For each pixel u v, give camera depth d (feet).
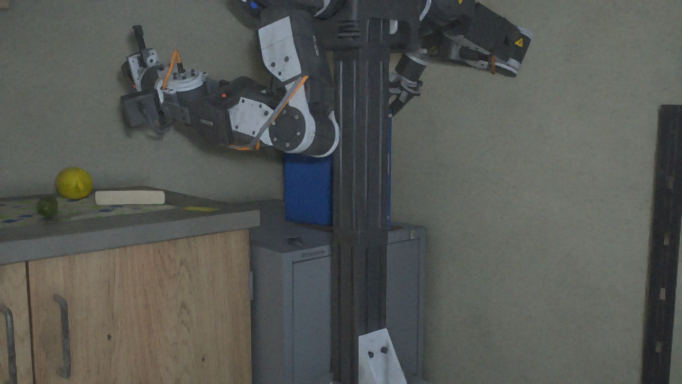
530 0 4.473
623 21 4.023
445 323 5.287
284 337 4.336
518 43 3.964
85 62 5.241
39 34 4.992
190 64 5.848
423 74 5.224
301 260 4.365
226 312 4.406
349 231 3.366
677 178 2.903
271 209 5.969
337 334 3.519
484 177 4.881
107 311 3.855
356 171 3.295
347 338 3.461
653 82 3.924
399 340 5.097
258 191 6.474
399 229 5.059
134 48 5.494
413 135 5.359
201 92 3.143
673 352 3.979
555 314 4.547
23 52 4.931
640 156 4.020
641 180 4.029
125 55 5.450
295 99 2.756
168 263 4.084
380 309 3.490
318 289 4.488
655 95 3.922
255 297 4.541
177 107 3.061
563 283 4.481
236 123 2.886
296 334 4.400
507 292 4.823
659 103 3.909
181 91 3.097
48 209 3.905
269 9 2.837
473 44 3.799
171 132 5.795
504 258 4.815
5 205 4.559
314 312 4.486
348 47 3.087
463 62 4.307
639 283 4.095
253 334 4.601
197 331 4.273
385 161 3.389
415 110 5.319
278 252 4.297
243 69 6.216
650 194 3.996
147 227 3.914
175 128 5.816
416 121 5.322
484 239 4.932
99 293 3.812
